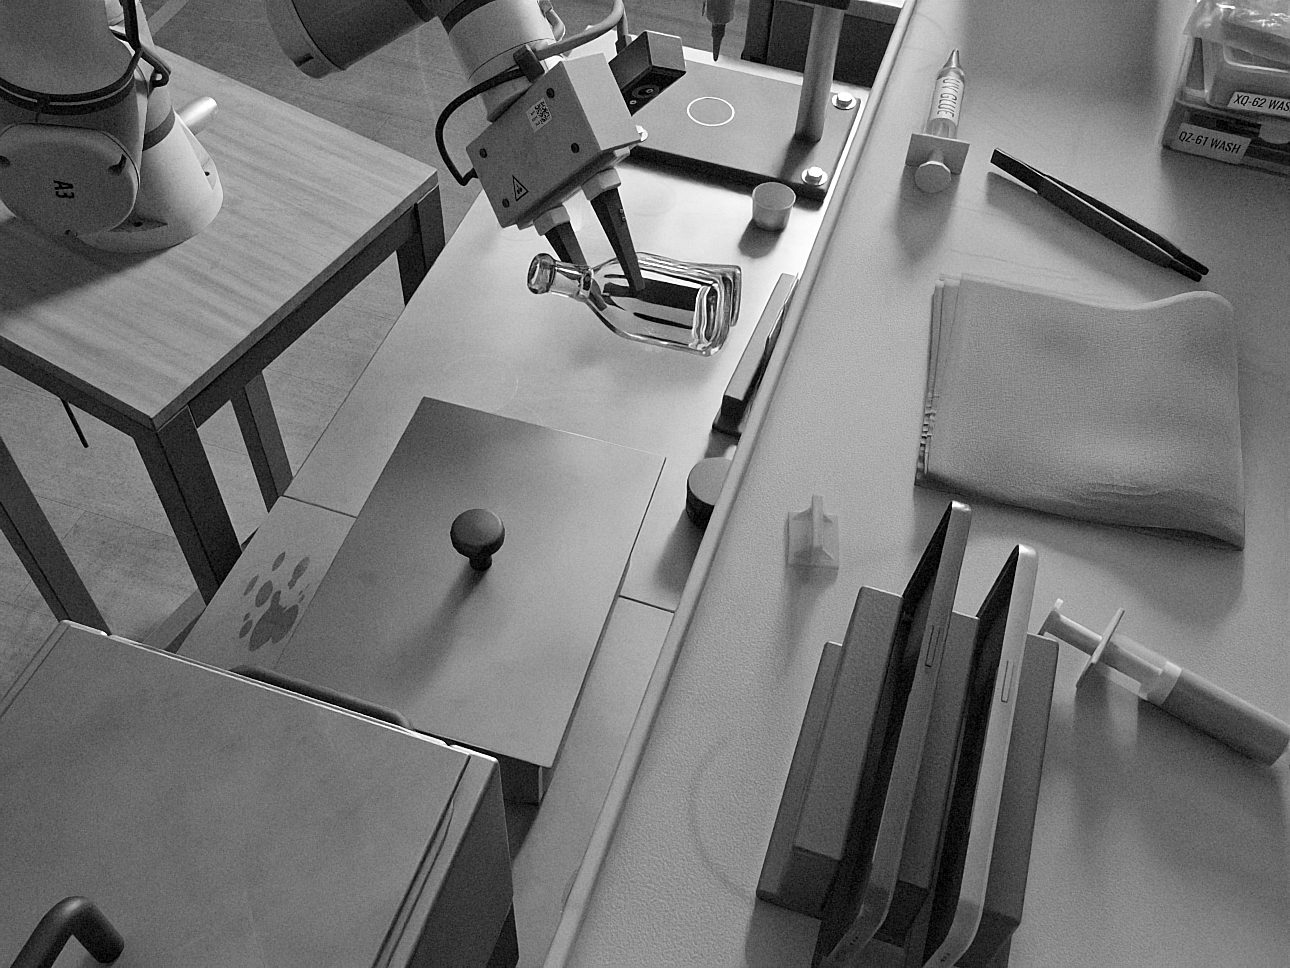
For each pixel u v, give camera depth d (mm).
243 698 520
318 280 1047
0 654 1792
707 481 893
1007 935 367
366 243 1084
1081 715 454
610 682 828
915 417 540
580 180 806
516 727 698
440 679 714
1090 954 402
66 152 840
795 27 1285
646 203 1129
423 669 718
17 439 2032
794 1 1260
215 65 2673
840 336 568
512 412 970
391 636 730
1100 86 695
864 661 411
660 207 1126
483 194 1128
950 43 716
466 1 791
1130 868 420
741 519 502
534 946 721
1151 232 608
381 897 472
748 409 973
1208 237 620
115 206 878
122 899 468
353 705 583
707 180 1152
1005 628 423
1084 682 456
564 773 787
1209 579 493
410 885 476
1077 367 554
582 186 804
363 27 817
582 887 396
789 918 405
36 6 783
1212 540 502
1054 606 461
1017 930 406
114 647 533
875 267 598
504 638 732
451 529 738
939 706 402
